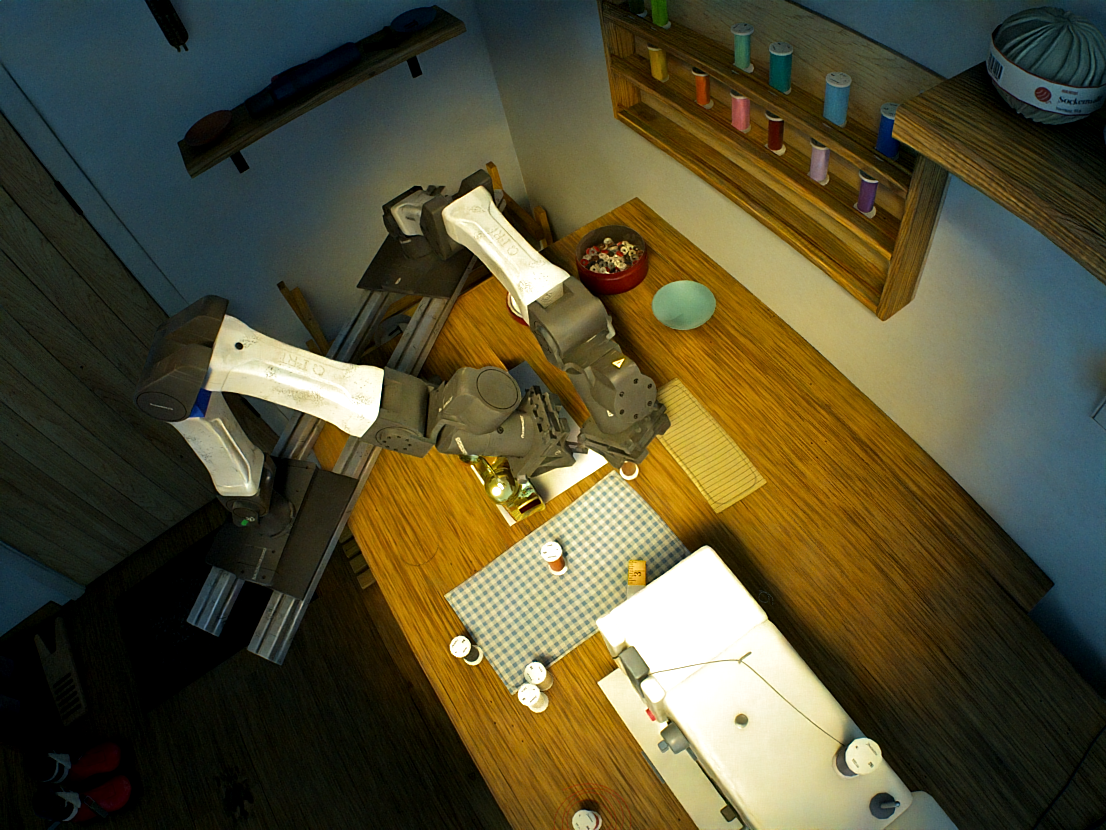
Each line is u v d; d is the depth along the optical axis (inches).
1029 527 31.65
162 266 56.70
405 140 62.16
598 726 32.44
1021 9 17.73
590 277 45.83
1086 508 27.12
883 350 35.73
